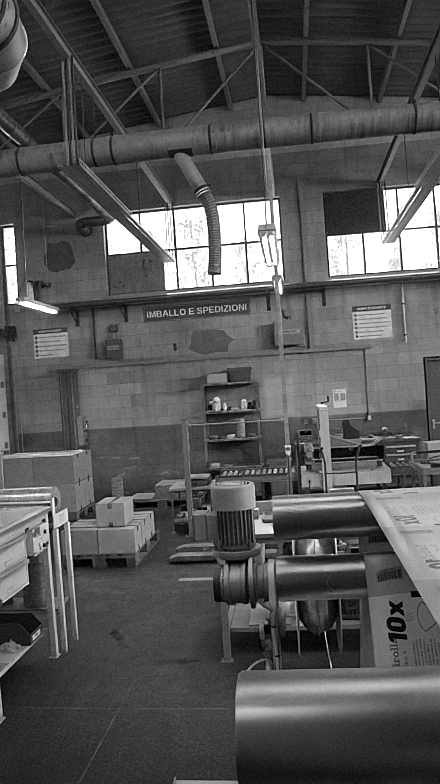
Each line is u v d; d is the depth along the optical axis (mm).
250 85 10025
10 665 3911
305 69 9248
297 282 10423
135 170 10702
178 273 10766
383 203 9925
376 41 8231
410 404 10248
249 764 271
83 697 3816
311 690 284
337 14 7966
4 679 4123
